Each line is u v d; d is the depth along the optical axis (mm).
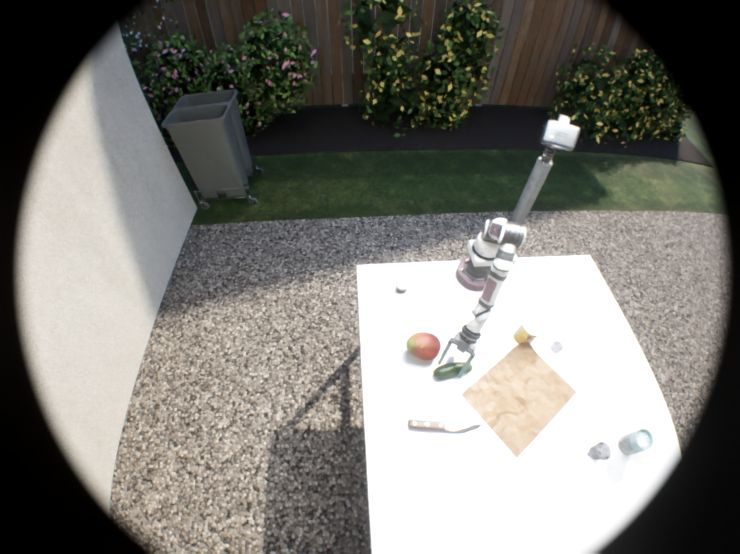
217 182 2664
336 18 3305
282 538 1411
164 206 2331
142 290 2026
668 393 1840
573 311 1301
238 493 1529
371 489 907
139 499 1457
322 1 3150
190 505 1473
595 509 846
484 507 873
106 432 1543
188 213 2713
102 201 1659
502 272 898
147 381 1876
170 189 2419
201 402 1816
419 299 1331
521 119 4070
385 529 840
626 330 1243
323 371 1959
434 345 1097
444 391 1096
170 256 2402
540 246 2644
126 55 1757
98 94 1550
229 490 1535
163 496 1485
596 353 1181
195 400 1822
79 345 1437
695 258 2607
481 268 1284
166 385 1868
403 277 1401
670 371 1936
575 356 1175
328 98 4059
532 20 3373
